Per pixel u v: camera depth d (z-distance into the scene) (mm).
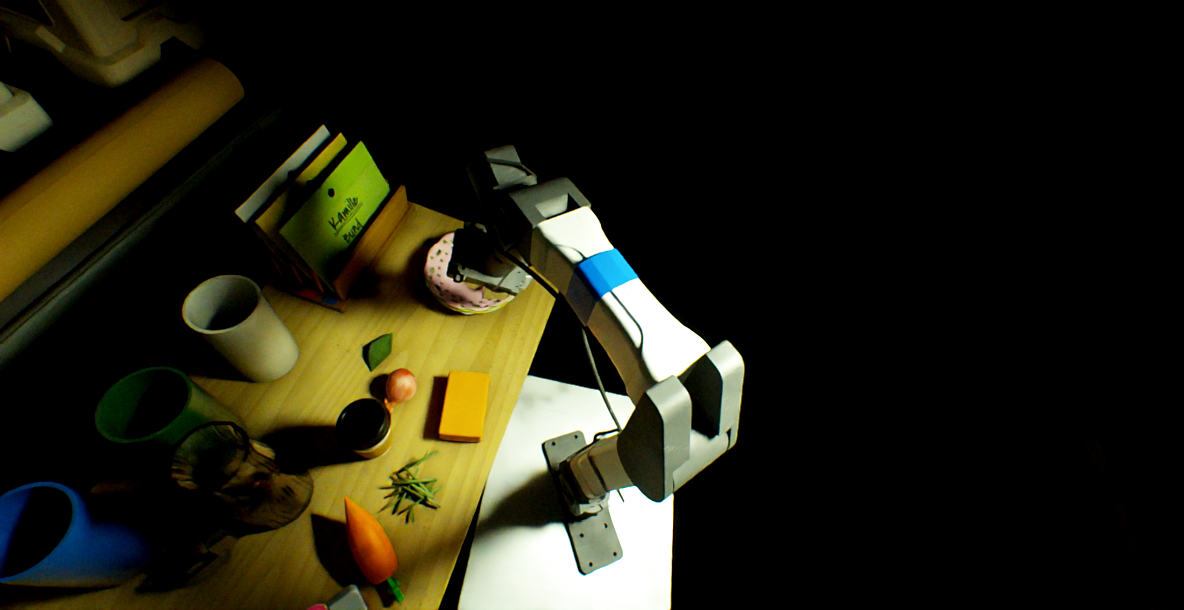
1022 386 1168
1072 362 1061
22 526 457
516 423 765
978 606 1108
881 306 1677
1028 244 1342
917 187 1543
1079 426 1056
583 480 578
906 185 1780
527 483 720
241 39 953
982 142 1787
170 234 808
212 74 784
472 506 647
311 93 951
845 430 1688
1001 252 1388
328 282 722
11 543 448
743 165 2520
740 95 2894
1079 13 2320
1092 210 1930
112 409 495
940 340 1690
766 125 2778
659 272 1993
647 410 337
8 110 689
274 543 576
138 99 816
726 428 387
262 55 942
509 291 608
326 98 1227
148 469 588
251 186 950
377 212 805
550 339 1713
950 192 1549
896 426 1509
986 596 1158
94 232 674
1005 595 1055
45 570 416
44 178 615
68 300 633
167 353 880
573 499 614
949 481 1390
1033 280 1390
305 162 729
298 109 1006
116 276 739
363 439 561
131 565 511
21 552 457
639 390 362
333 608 334
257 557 566
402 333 757
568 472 615
